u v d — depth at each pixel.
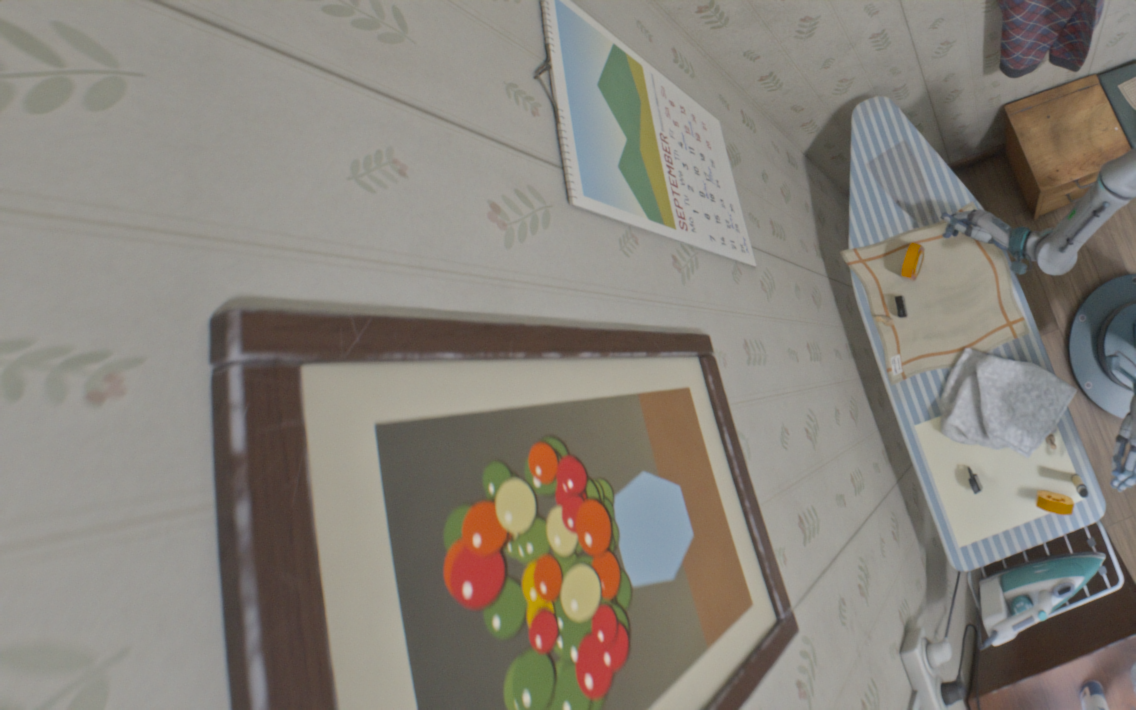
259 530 0.196
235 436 0.200
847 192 1.998
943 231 1.247
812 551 0.717
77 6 0.201
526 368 0.374
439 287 0.336
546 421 0.373
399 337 0.283
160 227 0.208
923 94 1.519
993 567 1.732
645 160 0.658
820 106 1.368
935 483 1.127
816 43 1.124
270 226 0.251
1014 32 1.222
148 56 0.221
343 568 0.224
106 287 0.187
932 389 1.172
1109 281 2.025
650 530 0.432
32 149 0.178
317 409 0.238
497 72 0.458
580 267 0.486
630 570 0.394
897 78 1.386
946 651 0.867
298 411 0.224
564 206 0.492
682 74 0.890
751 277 0.889
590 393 0.429
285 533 0.204
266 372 0.218
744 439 0.667
